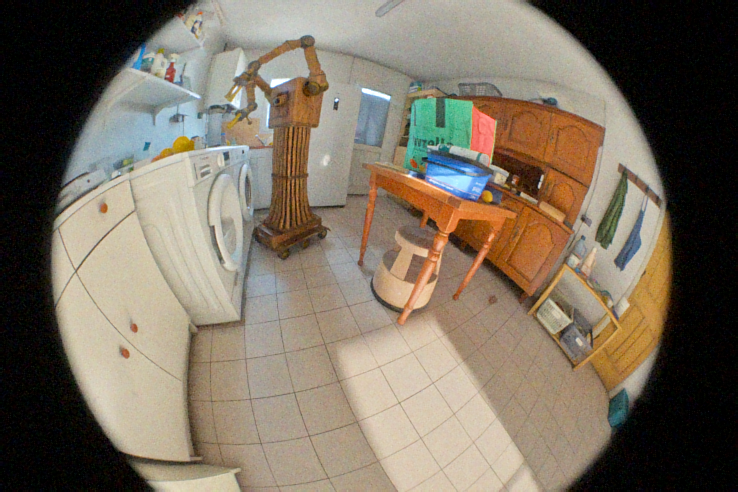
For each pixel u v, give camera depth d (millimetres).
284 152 949
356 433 463
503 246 1328
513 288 1409
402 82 1906
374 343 837
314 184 1986
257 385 545
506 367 713
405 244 873
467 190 468
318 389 602
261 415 443
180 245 427
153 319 306
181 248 435
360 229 1875
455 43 645
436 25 455
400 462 357
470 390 624
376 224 2052
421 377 697
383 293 1028
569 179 654
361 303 1049
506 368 707
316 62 506
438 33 573
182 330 483
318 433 442
